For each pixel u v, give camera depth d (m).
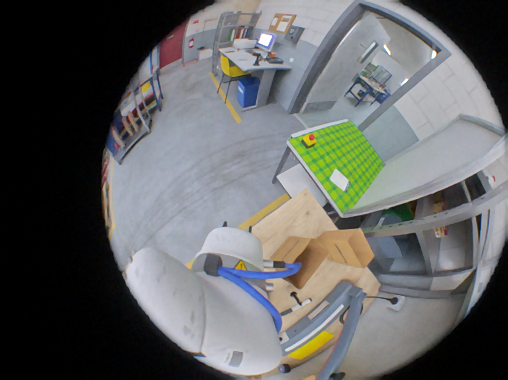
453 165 0.259
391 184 0.650
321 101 1.983
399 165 0.811
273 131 1.656
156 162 0.795
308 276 0.243
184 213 0.882
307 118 2.037
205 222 0.970
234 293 0.054
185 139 1.075
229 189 1.187
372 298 0.455
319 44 0.843
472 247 0.167
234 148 1.347
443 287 0.192
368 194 0.806
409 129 0.860
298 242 0.310
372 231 0.506
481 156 0.095
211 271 0.055
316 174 0.769
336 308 0.318
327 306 0.324
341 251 0.347
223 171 1.213
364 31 0.590
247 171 1.333
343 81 1.670
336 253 0.377
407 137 0.917
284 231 0.430
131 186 0.461
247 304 0.053
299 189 1.265
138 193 0.545
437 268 0.318
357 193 0.860
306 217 0.482
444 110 0.483
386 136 1.082
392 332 0.178
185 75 1.231
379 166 1.119
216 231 0.116
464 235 0.272
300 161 0.809
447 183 0.240
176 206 0.851
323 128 0.954
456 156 0.262
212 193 1.092
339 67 1.262
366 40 0.769
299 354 0.199
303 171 1.355
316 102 1.926
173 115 1.018
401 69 3.171
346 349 0.121
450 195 0.585
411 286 0.372
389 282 0.518
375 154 1.164
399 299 0.314
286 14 0.554
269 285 0.095
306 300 0.349
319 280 0.409
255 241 0.132
